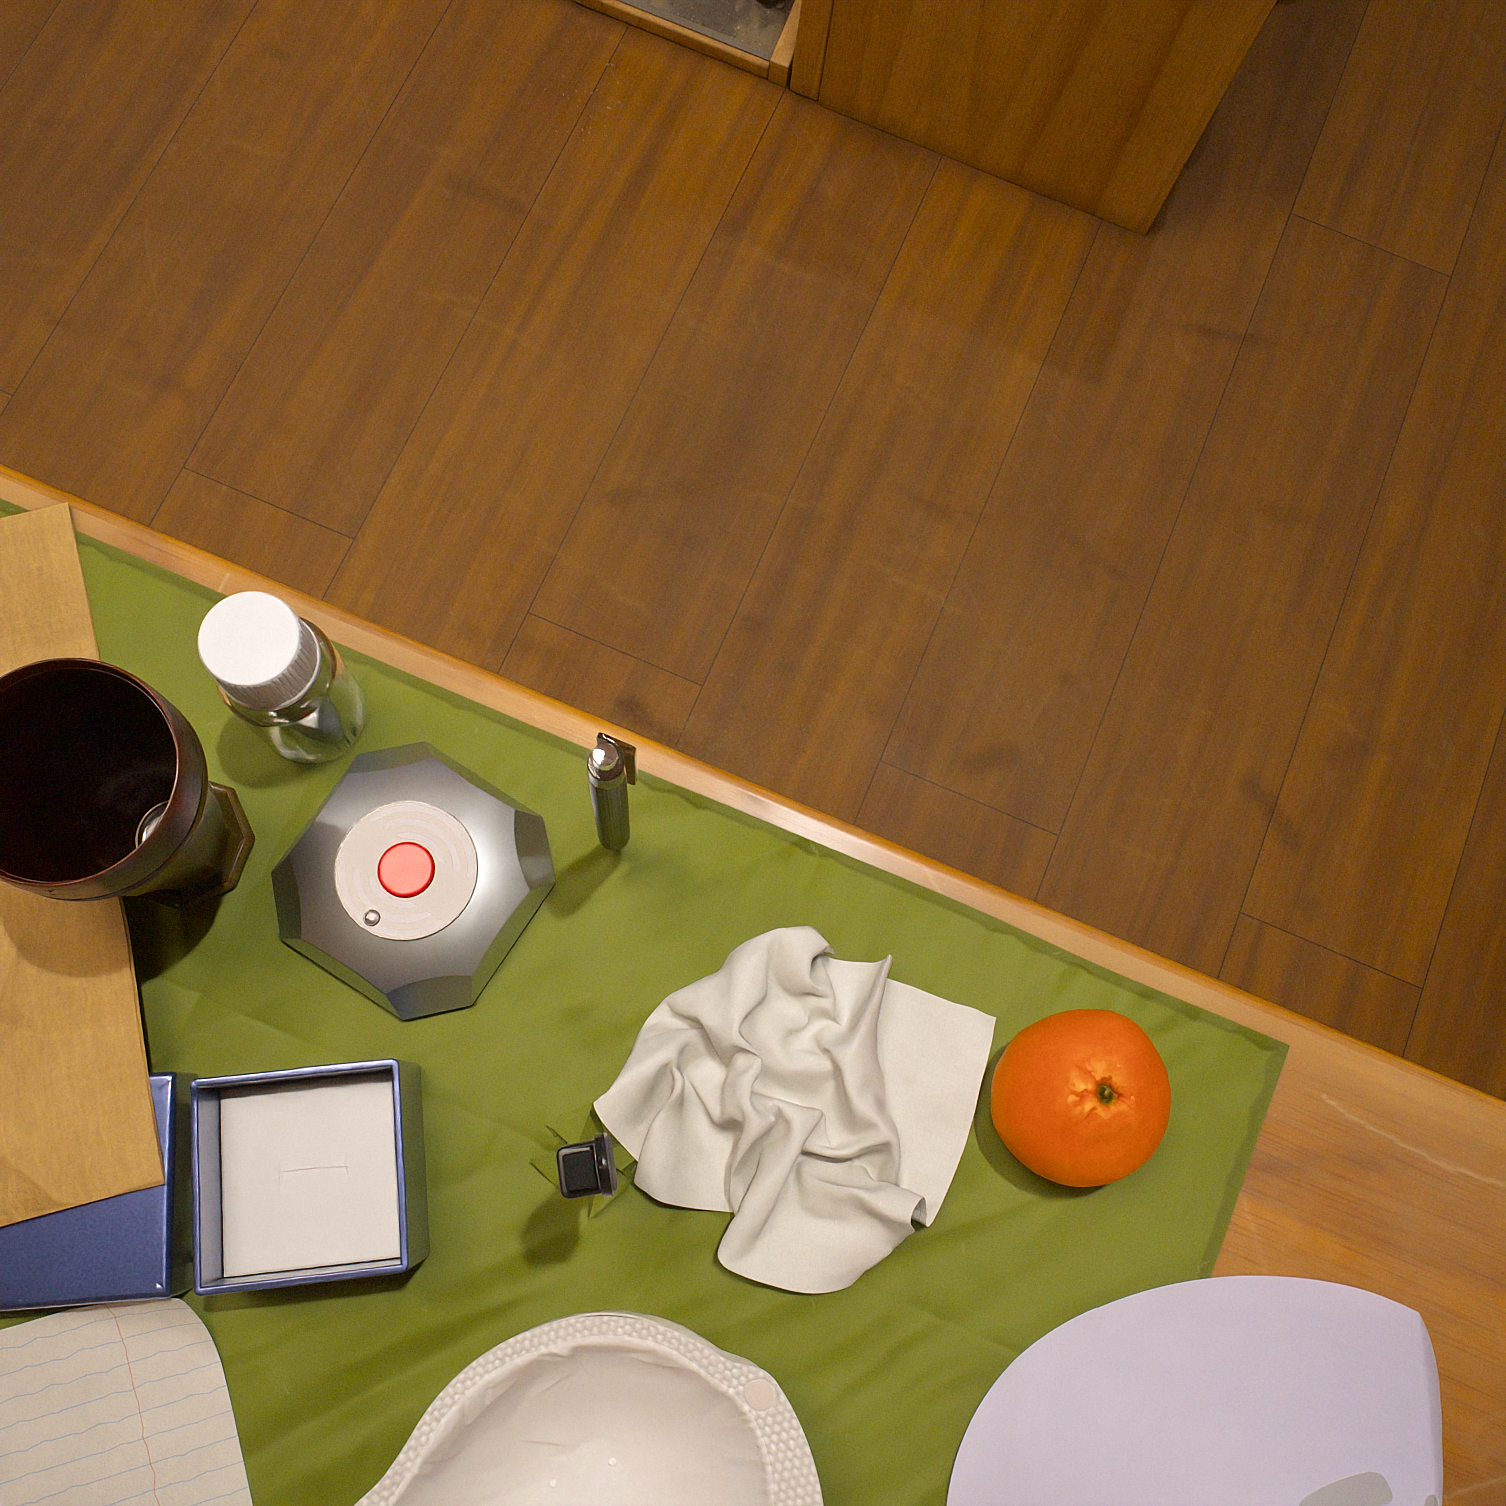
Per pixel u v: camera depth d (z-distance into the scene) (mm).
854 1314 499
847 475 1533
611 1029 518
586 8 1654
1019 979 531
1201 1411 444
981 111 1548
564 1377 465
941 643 1494
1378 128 1679
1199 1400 448
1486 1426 504
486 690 546
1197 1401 448
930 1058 518
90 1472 473
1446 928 1453
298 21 1627
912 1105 515
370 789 514
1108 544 1532
